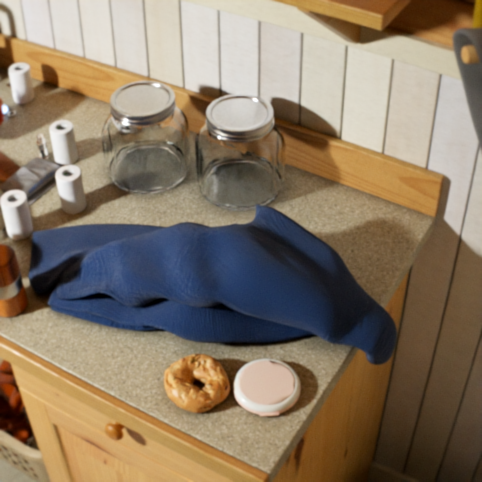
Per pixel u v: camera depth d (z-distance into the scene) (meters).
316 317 1.217
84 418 1.398
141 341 1.272
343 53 1.389
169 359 1.247
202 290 1.208
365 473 2.025
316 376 1.222
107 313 1.262
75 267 1.326
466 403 1.744
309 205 1.498
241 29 1.469
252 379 1.198
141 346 1.265
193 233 1.258
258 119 1.425
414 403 1.833
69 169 1.459
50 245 1.412
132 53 1.642
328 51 1.402
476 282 1.534
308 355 1.251
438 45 1.275
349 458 1.759
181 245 1.247
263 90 1.528
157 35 1.579
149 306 1.262
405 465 1.997
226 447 1.133
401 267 1.384
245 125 1.412
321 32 1.367
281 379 1.197
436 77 1.322
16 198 1.416
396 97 1.387
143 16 1.569
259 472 1.104
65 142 1.550
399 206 1.496
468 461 1.857
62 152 1.563
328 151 1.511
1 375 2.275
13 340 1.272
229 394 1.200
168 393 1.178
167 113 1.455
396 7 1.061
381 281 1.361
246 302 1.211
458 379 1.713
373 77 1.387
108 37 1.649
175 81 1.628
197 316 1.227
